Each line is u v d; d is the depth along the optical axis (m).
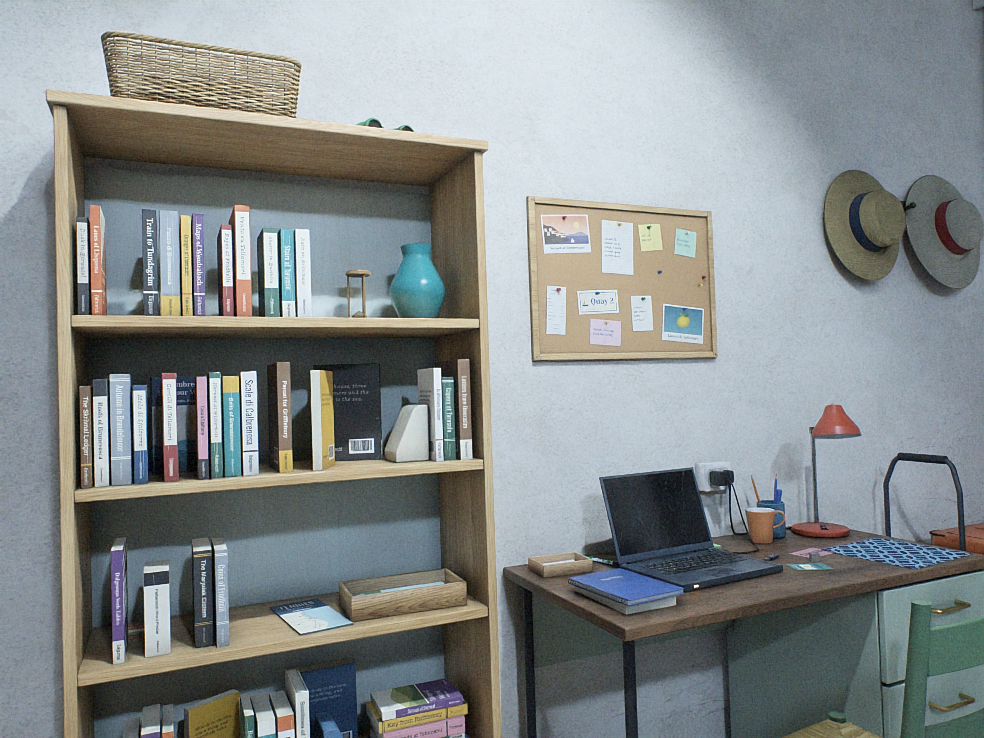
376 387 1.625
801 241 2.356
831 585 1.613
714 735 2.142
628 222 2.074
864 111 2.498
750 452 2.237
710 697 2.141
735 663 2.095
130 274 1.541
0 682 1.439
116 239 1.533
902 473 2.508
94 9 1.550
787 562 1.826
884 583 1.660
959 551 1.881
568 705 1.950
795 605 1.549
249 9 1.680
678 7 2.187
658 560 1.818
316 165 1.625
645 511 1.874
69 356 1.239
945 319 2.629
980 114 2.754
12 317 1.469
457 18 1.892
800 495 2.314
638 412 2.075
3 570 1.448
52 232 1.503
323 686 1.596
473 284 1.577
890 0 2.572
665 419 2.113
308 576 1.667
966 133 2.716
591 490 2.003
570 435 1.983
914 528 2.523
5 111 1.478
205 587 1.352
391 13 1.819
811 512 2.331
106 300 1.391
